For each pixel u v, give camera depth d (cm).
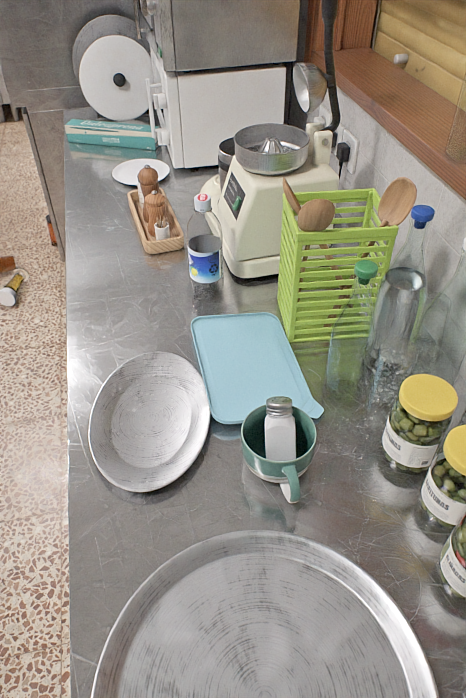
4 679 135.4
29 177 337.5
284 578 69.4
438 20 121.3
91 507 79.4
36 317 238.2
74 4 179.2
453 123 108.9
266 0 132.3
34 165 349.9
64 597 150.0
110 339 106.1
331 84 102.3
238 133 109.9
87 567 72.9
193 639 64.3
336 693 60.7
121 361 101.6
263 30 136.6
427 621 67.5
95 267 124.0
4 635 142.9
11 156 360.2
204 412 90.1
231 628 65.2
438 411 73.2
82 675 63.4
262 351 101.7
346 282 96.1
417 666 61.6
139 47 179.3
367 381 97.3
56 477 178.2
